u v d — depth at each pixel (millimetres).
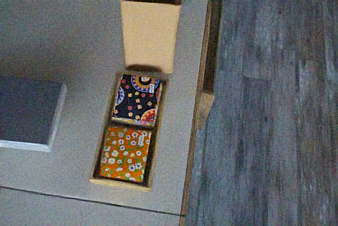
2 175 916
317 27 2403
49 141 927
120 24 1154
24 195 898
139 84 1005
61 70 1064
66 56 1086
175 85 1069
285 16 2426
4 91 969
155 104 982
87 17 1157
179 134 1000
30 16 1143
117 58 1096
